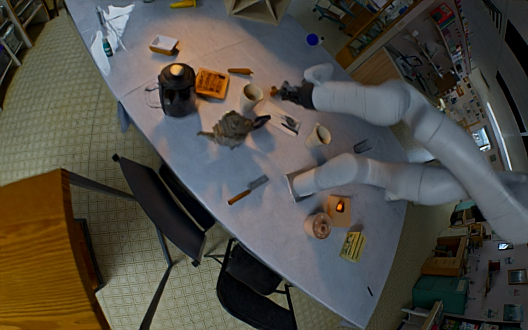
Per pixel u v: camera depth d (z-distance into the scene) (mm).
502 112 1959
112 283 755
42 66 784
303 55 1117
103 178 945
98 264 753
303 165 803
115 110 1105
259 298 632
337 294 665
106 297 696
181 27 754
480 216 2976
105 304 671
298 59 1071
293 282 607
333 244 741
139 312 764
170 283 941
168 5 765
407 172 314
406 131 3425
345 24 3669
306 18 3045
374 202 962
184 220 669
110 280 756
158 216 485
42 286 129
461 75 2804
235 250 811
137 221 982
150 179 615
